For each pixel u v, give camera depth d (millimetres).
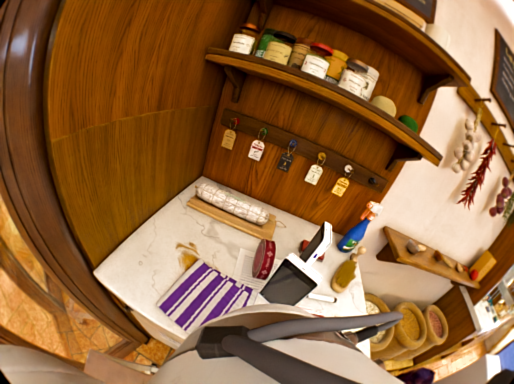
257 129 594
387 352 561
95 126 198
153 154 387
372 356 623
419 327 588
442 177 505
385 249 693
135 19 150
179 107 404
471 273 498
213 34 354
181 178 584
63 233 181
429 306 695
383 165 550
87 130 185
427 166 513
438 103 399
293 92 526
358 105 354
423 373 394
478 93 286
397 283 801
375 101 392
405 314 700
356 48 406
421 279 750
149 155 374
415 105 425
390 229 645
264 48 419
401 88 418
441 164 487
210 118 601
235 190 741
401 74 396
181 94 384
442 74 276
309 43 386
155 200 471
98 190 251
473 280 469
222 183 741
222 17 335
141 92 263
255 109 580
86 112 169
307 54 353
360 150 553
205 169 731
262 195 721
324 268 525
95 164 226
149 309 267
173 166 503
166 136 409
